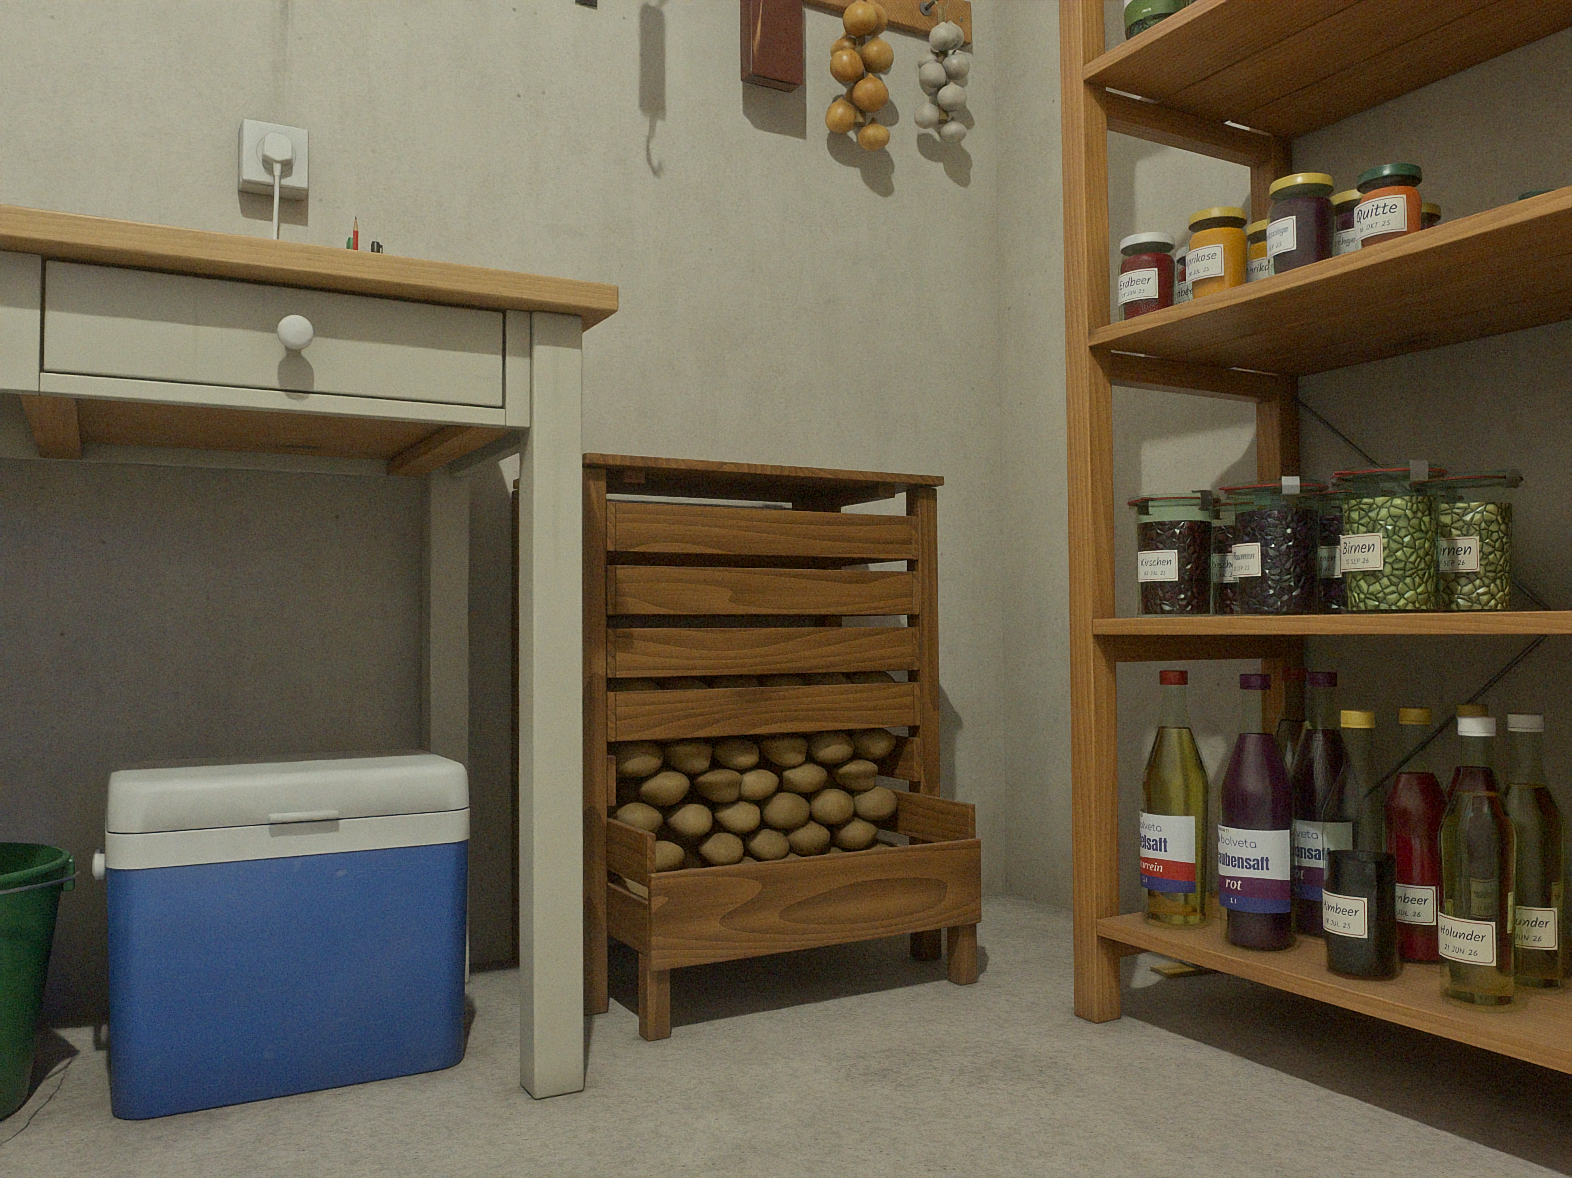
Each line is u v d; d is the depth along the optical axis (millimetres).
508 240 1885
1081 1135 1189
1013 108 2310
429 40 1836
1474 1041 1103
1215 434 1884
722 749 1720
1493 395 1503
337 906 1325
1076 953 1557
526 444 1332
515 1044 1465
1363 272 1228
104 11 1626
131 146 1638
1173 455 1958
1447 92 1557
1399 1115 1226
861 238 2198
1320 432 1720
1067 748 2165
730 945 1516
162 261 1131
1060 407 2190
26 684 1560
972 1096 1293
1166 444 1971
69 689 1583
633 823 1628
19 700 1556
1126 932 1482
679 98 2033
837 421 2161
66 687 1582
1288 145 1753
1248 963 1324
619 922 1555
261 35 1721
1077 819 1559
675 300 2018
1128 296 1514
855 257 2191
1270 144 1739
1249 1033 1484
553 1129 1213
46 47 1592
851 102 2138
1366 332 1479
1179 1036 1476
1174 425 1956
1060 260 2193
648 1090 1316
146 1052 1234
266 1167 1125
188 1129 1211
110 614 1609
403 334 1257
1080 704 1557
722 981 1727
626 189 1982
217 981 1267
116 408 1293
